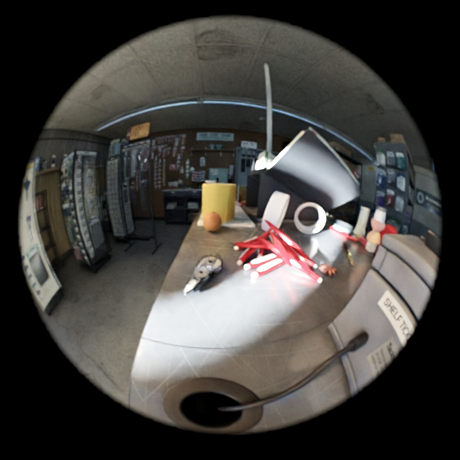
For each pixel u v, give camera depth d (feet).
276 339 0.289
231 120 7.901
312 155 0.964
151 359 0.179
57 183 2.449
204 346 0.267
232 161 10.650
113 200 5.821
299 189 1.409
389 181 2.299
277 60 1.595
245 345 0.277
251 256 0.779
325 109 3.832
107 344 1.275
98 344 1.058
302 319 0.349
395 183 2.112
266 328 0.335
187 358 0.217
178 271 0.600
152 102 4.163
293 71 1.982
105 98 1.851
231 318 0.378
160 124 7.433
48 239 1.947
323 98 3.006
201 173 10.474
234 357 0.237
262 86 3.520
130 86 2.079
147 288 3.936
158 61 1.277
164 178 10.496
